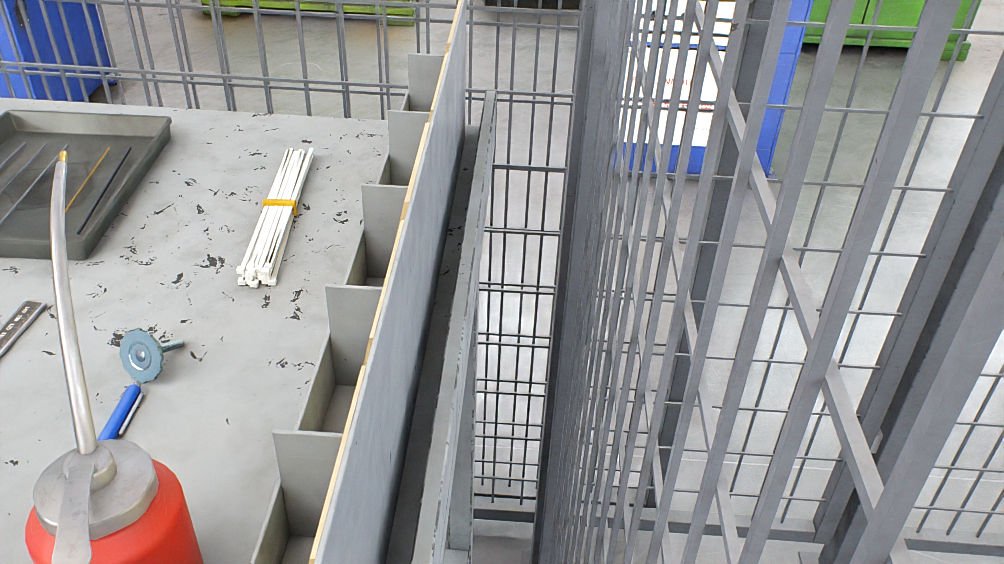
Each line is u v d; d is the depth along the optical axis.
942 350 1.210
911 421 1.295
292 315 0.660
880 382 1.265
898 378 1.259
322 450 0.450
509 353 2.015
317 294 0.682
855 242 0.184
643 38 0.568
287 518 0.487
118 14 3.632
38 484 0.408
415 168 0.548
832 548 1.516
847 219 2.530
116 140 0.868
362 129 0.907
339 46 1.097
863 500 0.181
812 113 0.220
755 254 2.371
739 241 2.420
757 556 0.250
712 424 0.332
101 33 3.022
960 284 1.141
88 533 0.361
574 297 1.069
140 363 0.594
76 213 0.760
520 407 1.876
